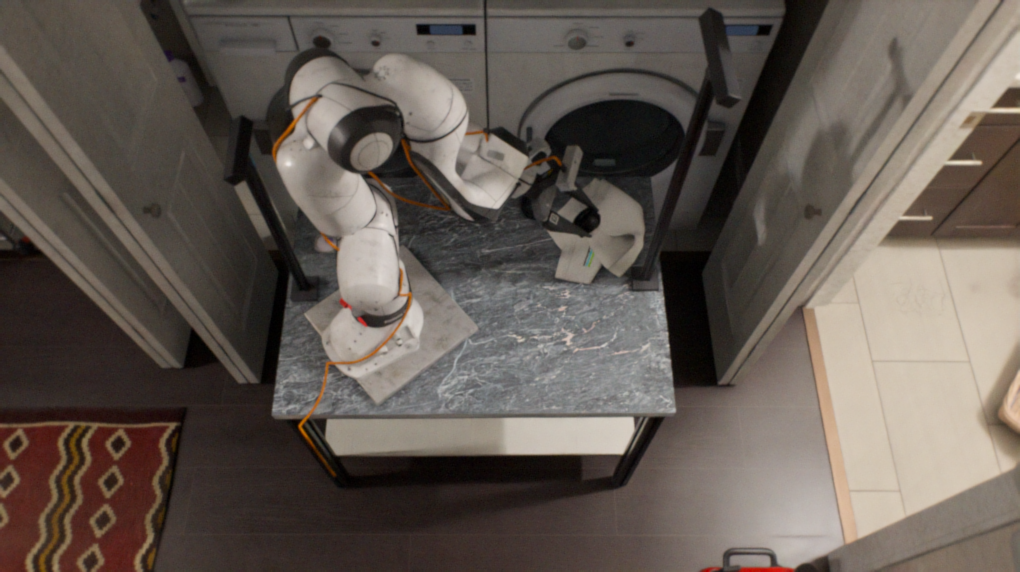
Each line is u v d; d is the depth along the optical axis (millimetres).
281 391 1724
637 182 1966
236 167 1337
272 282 2570
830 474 2358
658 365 1751
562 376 1739
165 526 2291
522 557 2253
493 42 1931
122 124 1579
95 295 2044
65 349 2535
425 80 1219
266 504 2318
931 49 1237
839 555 2177
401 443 2163
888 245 2705
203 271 2004
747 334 2162
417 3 1855
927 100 1300
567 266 1856
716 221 2747
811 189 1711
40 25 1307
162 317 2331
